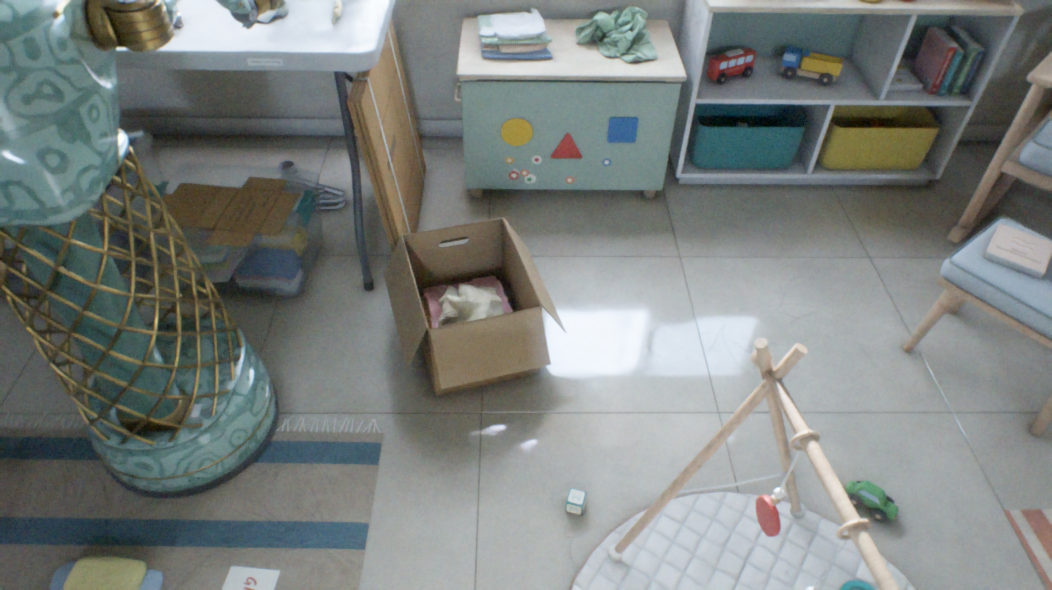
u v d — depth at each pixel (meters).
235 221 1.953
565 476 1.704
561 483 1.690
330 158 2.626
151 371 1.450
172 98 2.625
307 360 1.942
